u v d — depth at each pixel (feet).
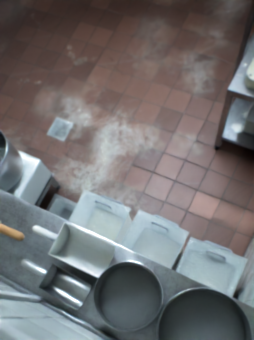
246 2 8.773
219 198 7.689
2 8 10.366
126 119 8.625
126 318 2.890
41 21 9.944
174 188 7.946
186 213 7.752
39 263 3.162
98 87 9.017
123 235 6.133
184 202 7.818
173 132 8.293
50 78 9.391
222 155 7.913
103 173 8.394
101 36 9.398
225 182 7.746
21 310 2.254
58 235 2.916
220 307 2.732
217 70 8.461
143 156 8.292
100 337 2.763
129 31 9.258
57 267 3.024
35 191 7.532
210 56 8.597
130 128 8.544
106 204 5.712
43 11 10.024
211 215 7.625
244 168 7.738
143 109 8.600
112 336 2.877
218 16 8.832
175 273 2.901
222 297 2.783
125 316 2.896
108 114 8.761
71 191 8.439
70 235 3.135
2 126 9.318
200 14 8.956
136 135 8.464
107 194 8.235
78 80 9.194
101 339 2.695
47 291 2.933
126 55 9.088
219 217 7.584
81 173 8.507
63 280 3.065
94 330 2.787
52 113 9.101
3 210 3.370
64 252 3.115
